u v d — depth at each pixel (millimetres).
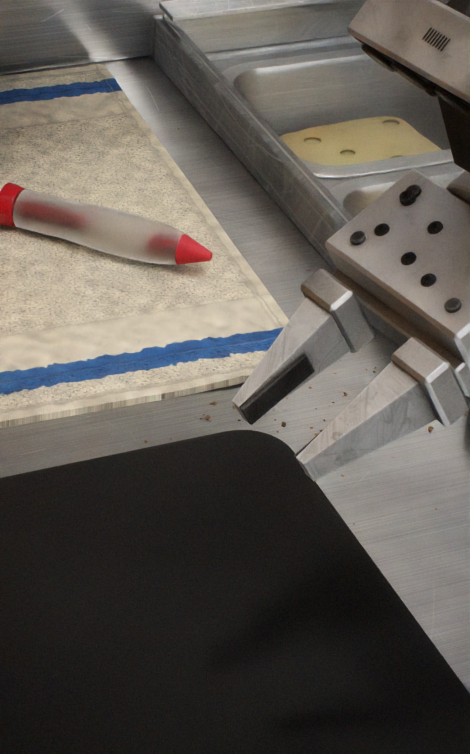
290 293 1019
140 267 1024
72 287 1003
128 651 776
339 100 1284
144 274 1018
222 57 1266
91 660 770
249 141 1118
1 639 777
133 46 1242
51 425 908
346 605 807
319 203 1042
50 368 940
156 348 959
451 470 897
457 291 672
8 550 824
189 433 909
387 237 704
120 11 1224
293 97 1269
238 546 835
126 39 1237
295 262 1046
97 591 805
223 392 939
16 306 985
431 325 671
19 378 931
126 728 740
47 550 825
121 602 800
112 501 856
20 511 846
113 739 735
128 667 768
